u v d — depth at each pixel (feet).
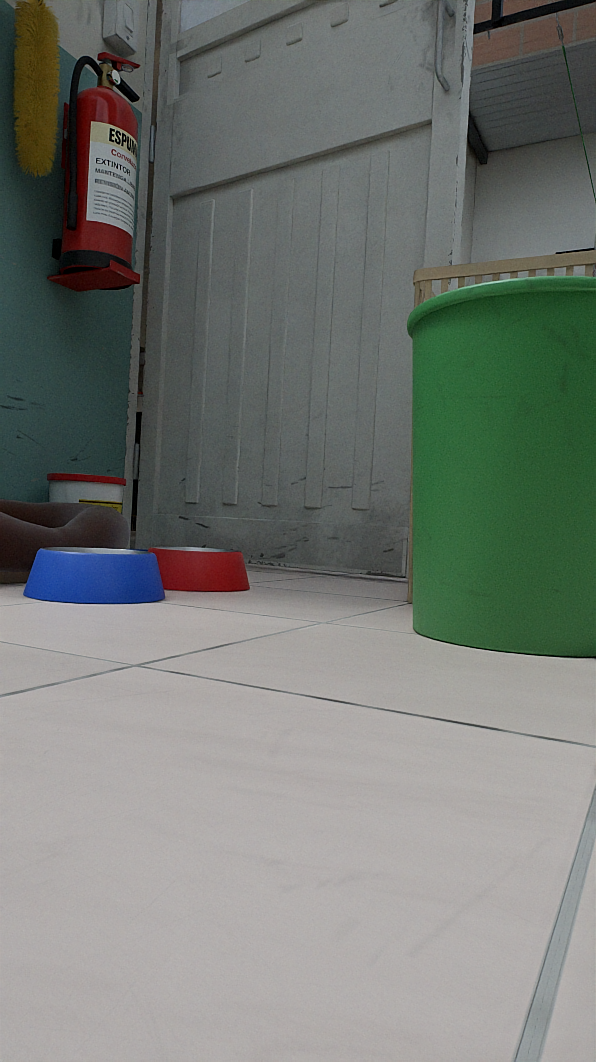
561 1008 0.510
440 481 2.171
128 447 5.881
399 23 4.662
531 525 2.005
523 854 0.754
